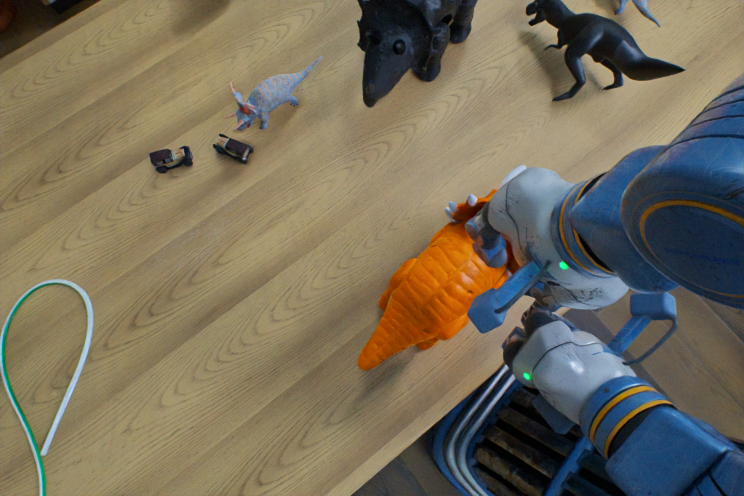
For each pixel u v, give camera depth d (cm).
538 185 26.8
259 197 61.4
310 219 60.6
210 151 63.1
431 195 61.5
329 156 62.9
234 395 55.0
